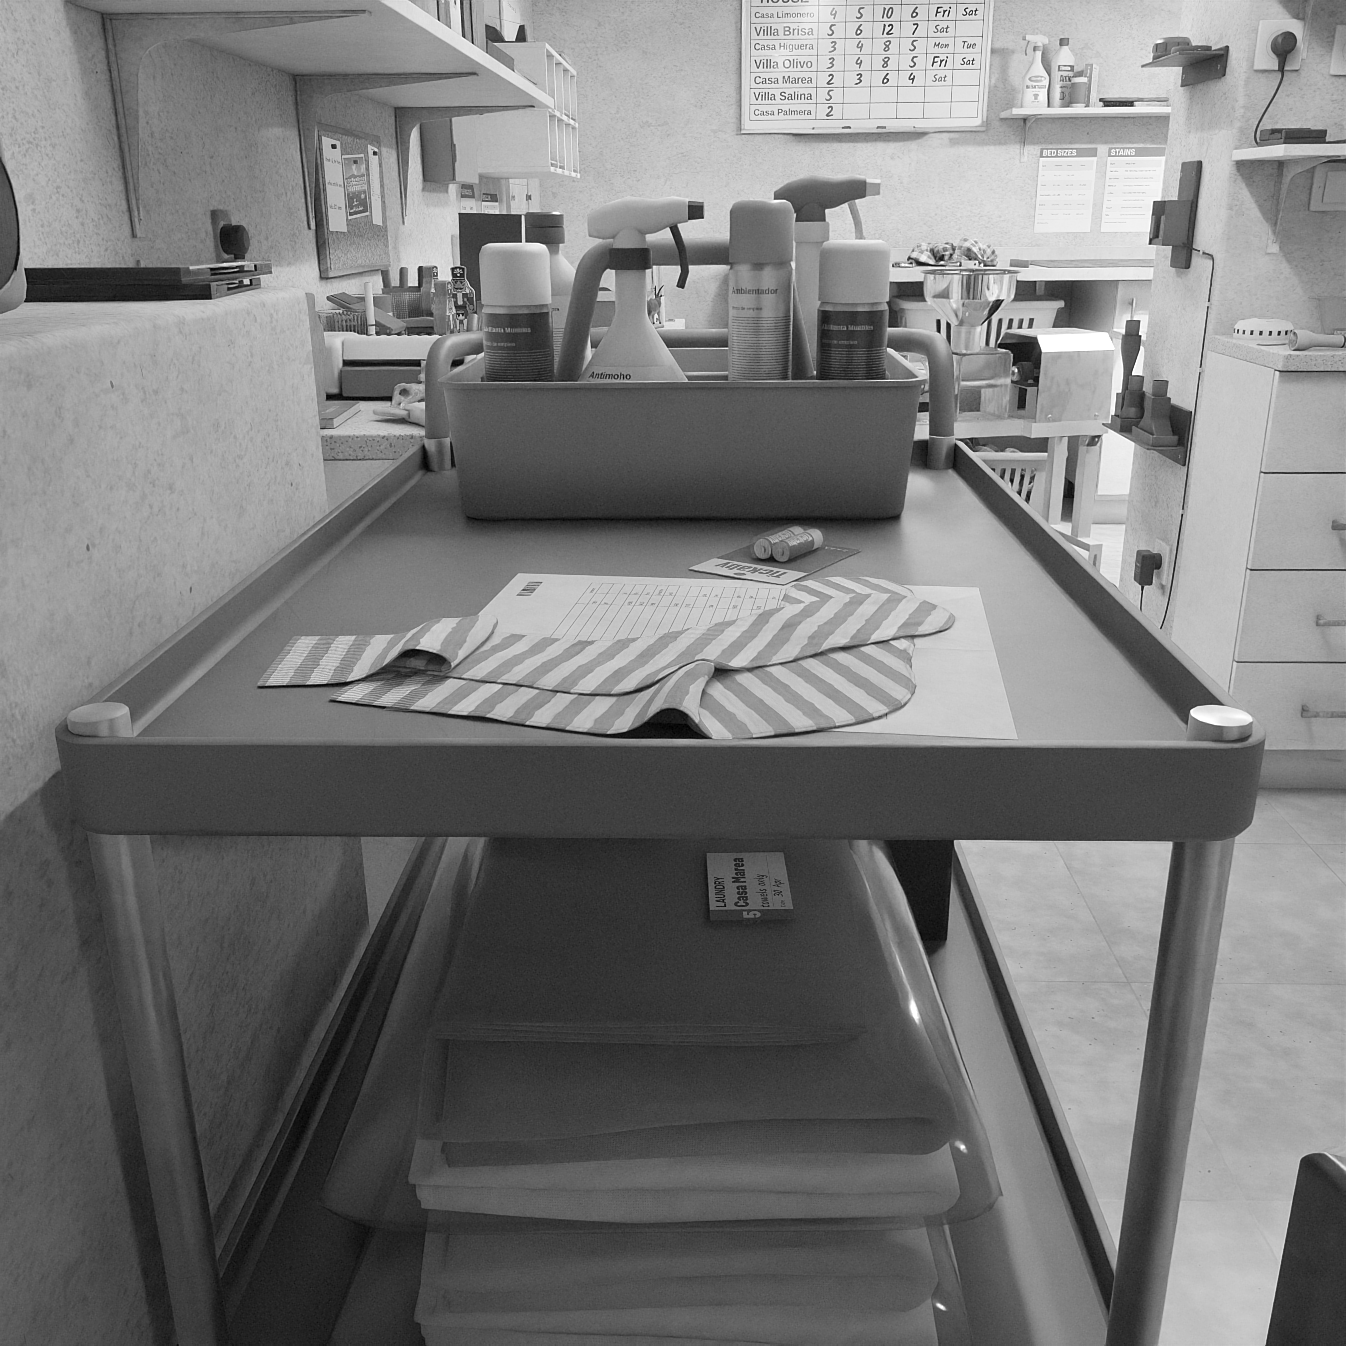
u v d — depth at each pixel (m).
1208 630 2.577
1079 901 2.164
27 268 0.838
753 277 0.995
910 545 0.947
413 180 2.873
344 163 2.275
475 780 0.545
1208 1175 1.550
